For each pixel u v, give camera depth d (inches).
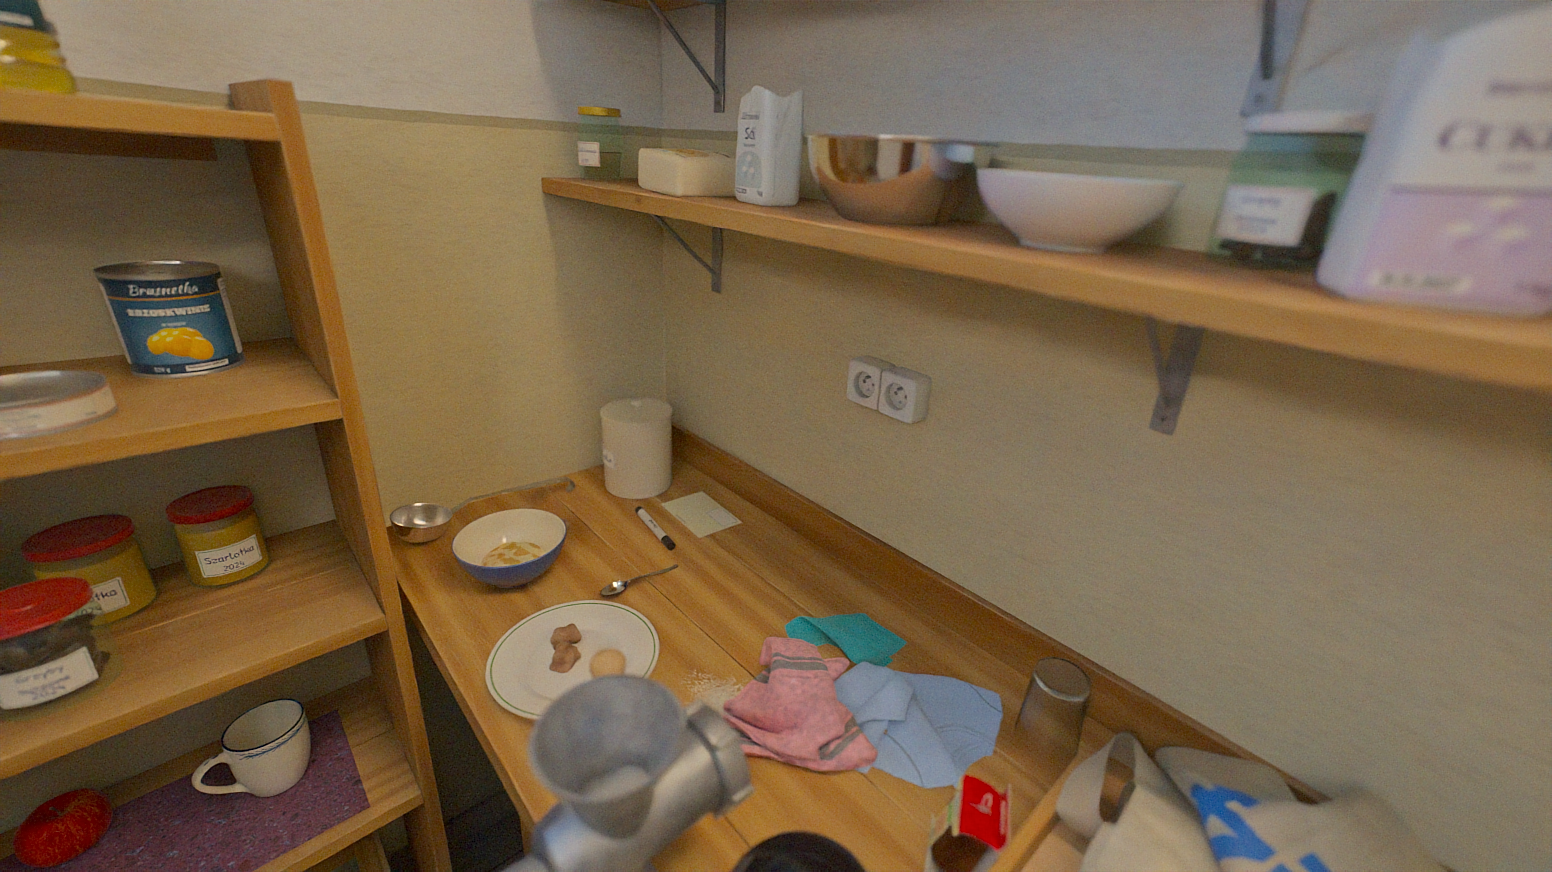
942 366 34.39
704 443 51.81
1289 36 21.45
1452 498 21.19
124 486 34.26
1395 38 20.00
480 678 31.89
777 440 45.91
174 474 35.39
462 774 53.80
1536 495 19.95
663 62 46.22
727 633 35.84
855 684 32.09
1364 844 20.54
